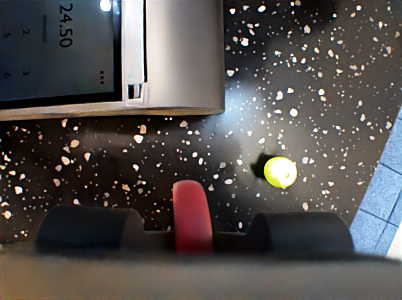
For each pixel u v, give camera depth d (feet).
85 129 0.564
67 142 0.561
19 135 0.548
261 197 0.617
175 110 0.441
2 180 0.549
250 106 0.601
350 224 0.649
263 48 0.596
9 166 0.549
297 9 0.600
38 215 0.562
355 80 0.627
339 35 0.615
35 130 0.551
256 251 0.220
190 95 0.407
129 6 0.387
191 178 0.596
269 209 0.621
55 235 0.186
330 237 0.193
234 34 0.587
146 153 0.581
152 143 0.582
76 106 0.408
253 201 0.615
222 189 0.605
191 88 0.407
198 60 0.412
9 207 0.554
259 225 0.217
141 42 0.389
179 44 0.396
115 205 0.581
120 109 0.402
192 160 0.594
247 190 0.612
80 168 0.567
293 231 0.195
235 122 0.599
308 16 0.604
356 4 0.616
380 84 0.635
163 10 0.386
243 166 0.607
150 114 0.531
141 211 0.588
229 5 0.581
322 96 0.619
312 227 0.199
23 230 0.560
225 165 0.603
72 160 0.564
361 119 0.634
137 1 0.385
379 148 0.645
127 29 0.390
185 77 0.402
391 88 0.640
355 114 0.632
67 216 0.198
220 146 0.599
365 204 3.473
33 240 0.564
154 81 0.392
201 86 0.417
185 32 0.398
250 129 0.604
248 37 0.591
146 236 0.252
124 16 0.389
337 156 0.633
